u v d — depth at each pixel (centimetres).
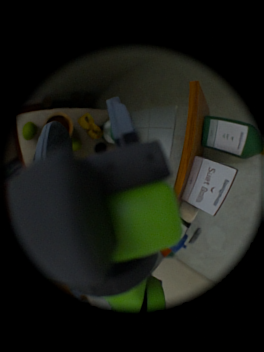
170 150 40.0
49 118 20.0
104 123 41.2
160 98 34.7
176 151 38.7
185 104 28.0
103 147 45.7
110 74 43.2
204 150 29.2
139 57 26.9
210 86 17.8
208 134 17.7
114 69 37.7
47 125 5.0
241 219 21.1
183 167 18.1
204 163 18.2
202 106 13.8
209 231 33.4
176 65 21.5
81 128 36.2
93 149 44.6
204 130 18.0
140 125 48.7
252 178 17.0
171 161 42.2
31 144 23.2
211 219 32.2
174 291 31.4
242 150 12.5
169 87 29.2
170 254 41.9
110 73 41.9
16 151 52.5
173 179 44.1
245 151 12.0
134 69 36.4
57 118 25.2
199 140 18.7
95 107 89.6
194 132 14.2
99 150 45.9
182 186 20.2
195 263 41.8
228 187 14.5
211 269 32.0
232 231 24.1
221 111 19.4
